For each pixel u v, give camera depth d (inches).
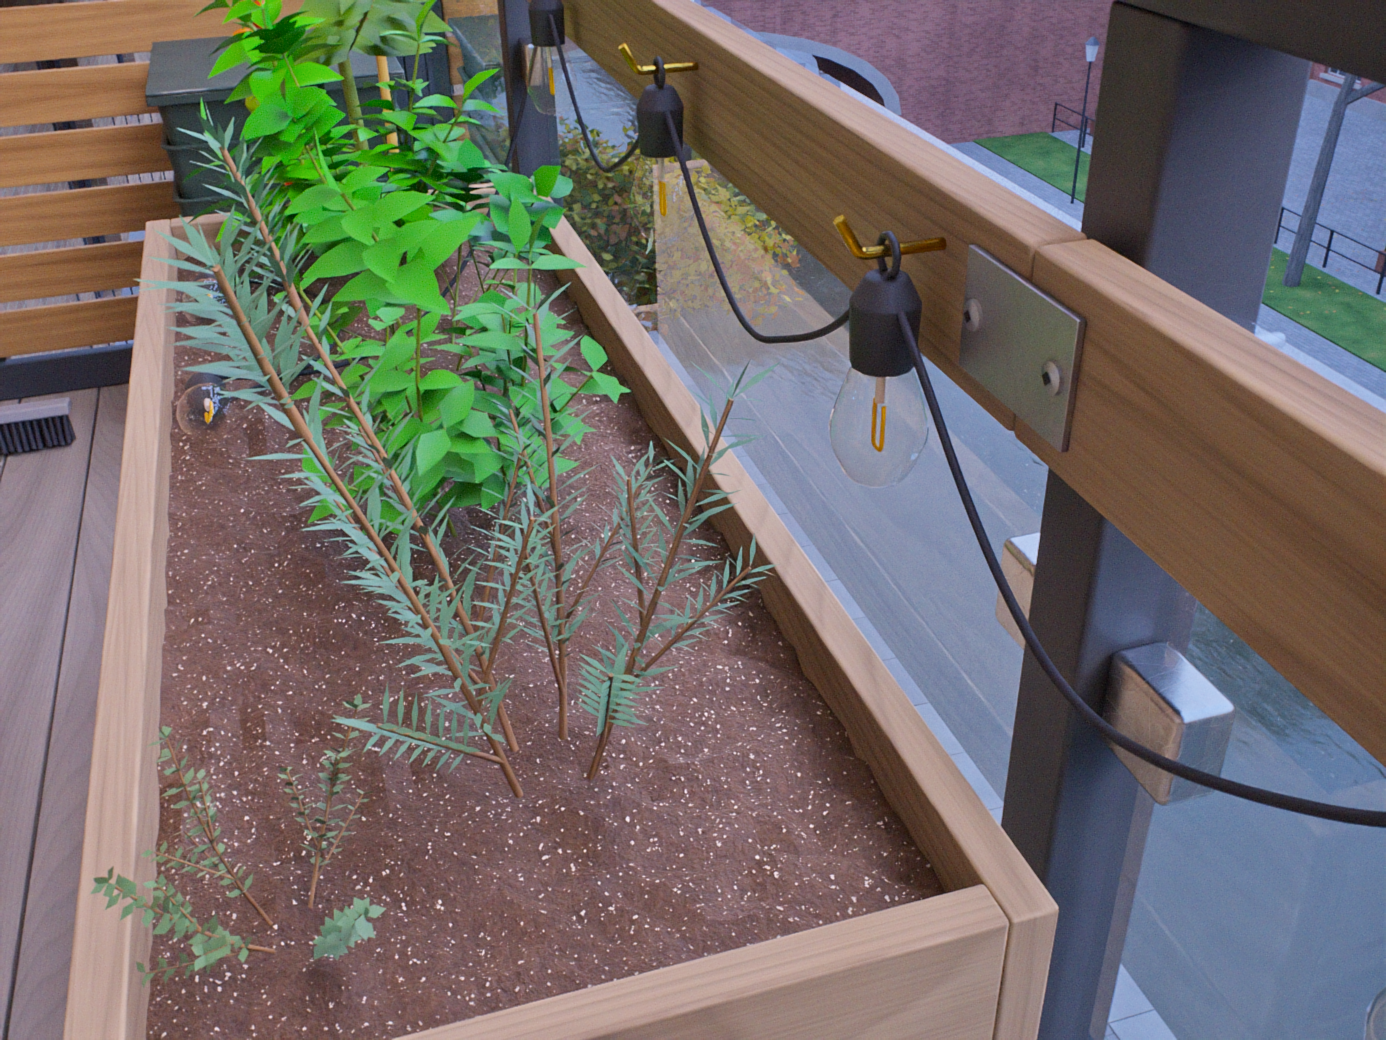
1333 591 12.99
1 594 81.56
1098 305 16.00
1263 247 17.34
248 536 30.42
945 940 18.67
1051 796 21.75
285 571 29.20
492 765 23.86
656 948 20.10
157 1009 19.23
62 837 63.86
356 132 56.72
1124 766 21.67
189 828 22.34
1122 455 16.06
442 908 20.93
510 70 58.37
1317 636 13.32
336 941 18.86
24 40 93.07
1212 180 16.59
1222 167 16.54
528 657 26.33
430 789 23.29
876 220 21.65
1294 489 13.27
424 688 25.57
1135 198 16.84
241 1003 19.44
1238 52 15.81
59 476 93.99
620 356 36.80
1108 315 15.84
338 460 33.62
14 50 93.19
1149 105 16.26
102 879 17.49
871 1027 19.13
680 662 26.03
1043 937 19.29
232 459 33.56
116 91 96.35
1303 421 13.00
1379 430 12.73
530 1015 17.70
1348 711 13.08
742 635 26.87
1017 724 22.47
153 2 94.27
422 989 19.51
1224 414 14.10
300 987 19.62
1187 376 14.59
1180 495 15.09
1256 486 13.81
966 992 19.39
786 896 20.94
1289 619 13.68
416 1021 19.17
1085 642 20.01
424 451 25.76
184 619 27.91
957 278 19.32
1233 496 14.20
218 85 82.36
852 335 19.84
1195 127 16.14
